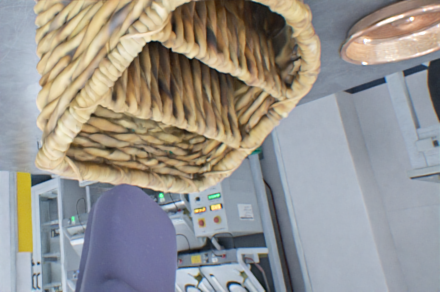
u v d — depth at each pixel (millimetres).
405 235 3206
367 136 3463
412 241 3173
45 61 559
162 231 135
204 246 3941
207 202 3548
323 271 3312
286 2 549
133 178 638
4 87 1000
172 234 138
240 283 3475
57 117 527
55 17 568
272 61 707
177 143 758
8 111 1132
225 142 714
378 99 3444
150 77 600
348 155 3291
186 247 3903
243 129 747
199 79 688
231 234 3426
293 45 713
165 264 128
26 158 1537
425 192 3156
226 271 3492
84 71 509
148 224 132
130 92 564
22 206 1725
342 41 925
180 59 679
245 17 673
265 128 722
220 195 3468
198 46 544
